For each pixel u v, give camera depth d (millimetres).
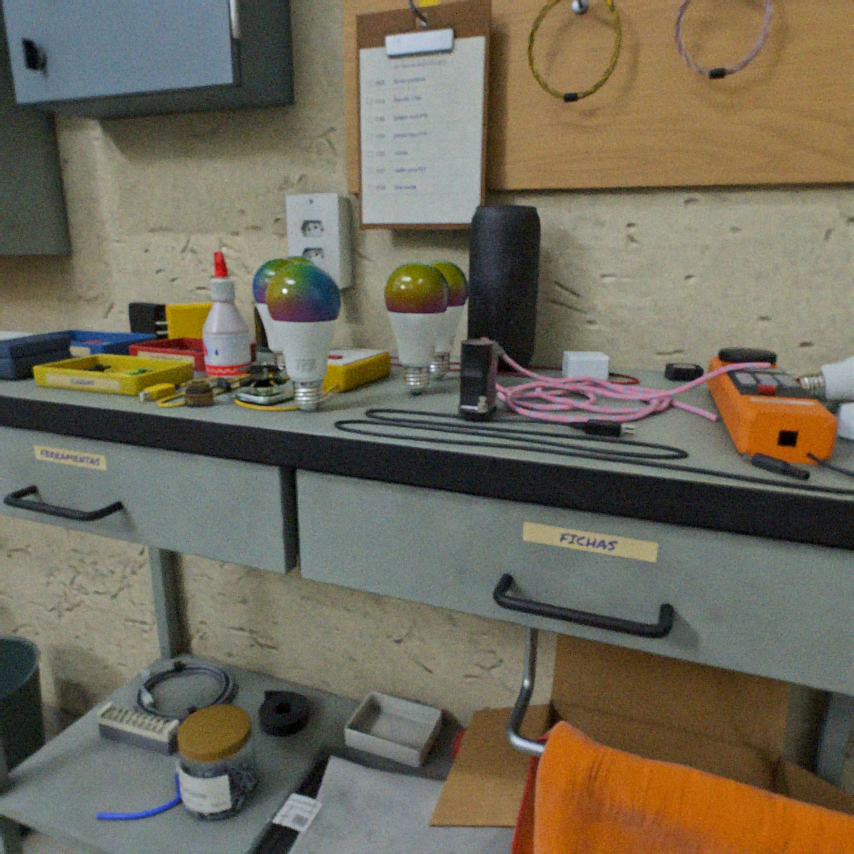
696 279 730
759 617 424
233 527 569
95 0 777
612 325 775
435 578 507
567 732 458
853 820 394
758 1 635
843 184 660
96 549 1204
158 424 562
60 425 607
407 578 516
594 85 681
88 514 585
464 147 744
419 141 761
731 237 707
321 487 525
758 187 687
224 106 863
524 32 717
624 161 713
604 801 441
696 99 674
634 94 693
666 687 763
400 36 736
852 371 596
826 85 632
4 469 662
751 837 403
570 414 568
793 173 659
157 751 940
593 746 446
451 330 679
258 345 878
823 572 403
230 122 892
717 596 430
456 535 491
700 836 416
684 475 421
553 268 783
